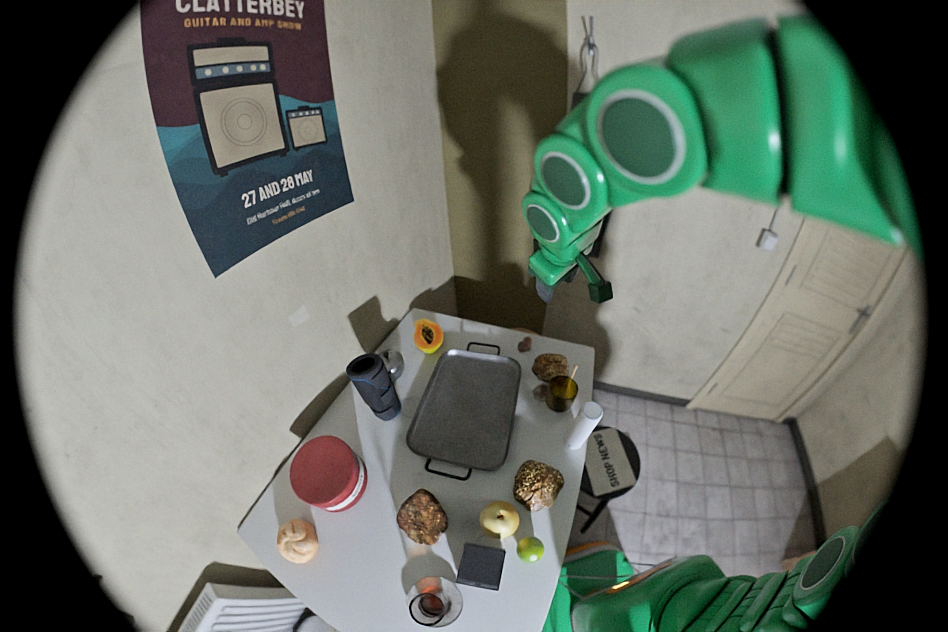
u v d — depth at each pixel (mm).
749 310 803
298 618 392
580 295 1168
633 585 272
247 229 380
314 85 388
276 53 272
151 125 144
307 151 449
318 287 594
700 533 714
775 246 603
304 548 343
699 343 1024
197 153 238
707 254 788
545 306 1286
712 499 823
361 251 715
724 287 819
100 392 138
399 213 839
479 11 550
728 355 967
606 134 113
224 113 250
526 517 445
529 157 878
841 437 463
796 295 631
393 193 780
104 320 150
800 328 677
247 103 279
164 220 223
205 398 337
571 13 470
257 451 456
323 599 286
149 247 209
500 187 1000
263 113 319
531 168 903
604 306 1149
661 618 179
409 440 594
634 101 84
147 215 193
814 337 641
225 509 348
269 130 347
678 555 672
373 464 549
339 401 695
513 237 1123
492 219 1107
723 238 718
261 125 327
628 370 1317
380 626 261
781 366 828
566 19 491
